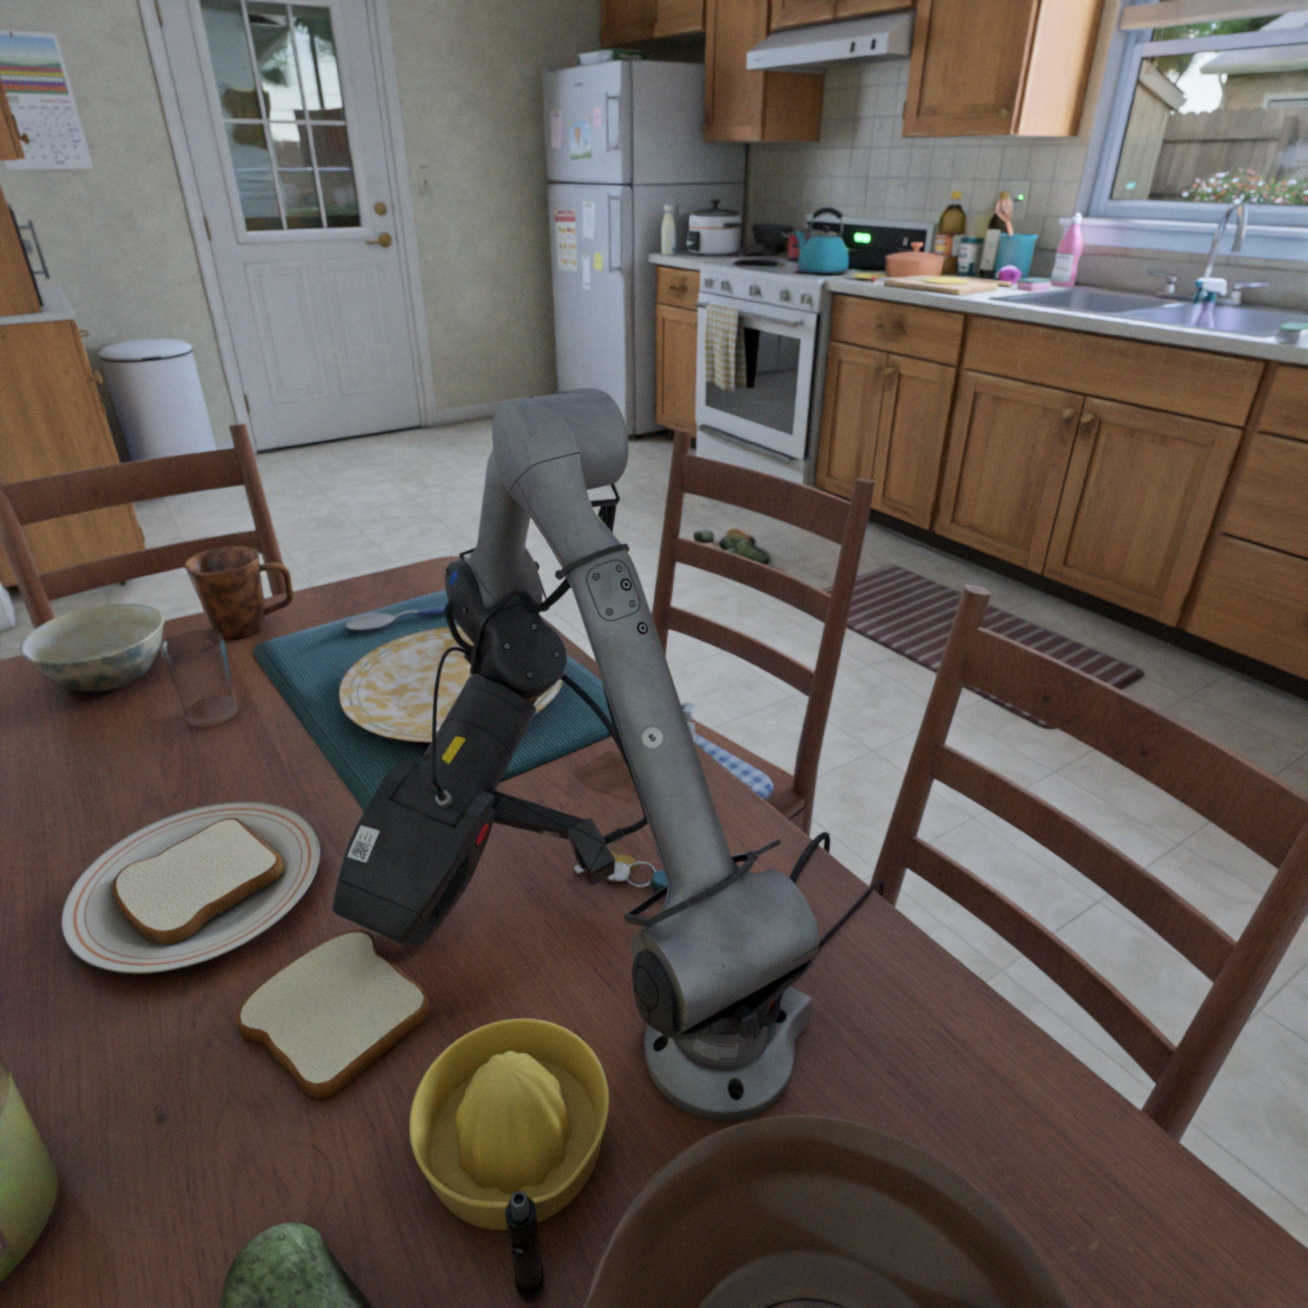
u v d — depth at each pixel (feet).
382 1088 1.941
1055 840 2.716
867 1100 1.916
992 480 9.581
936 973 2.214
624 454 1.880
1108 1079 4.612
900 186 11.795
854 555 3.875
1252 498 7.466
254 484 4.669
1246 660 8.165
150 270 12.600
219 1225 1.692
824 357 11.188
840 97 12.212
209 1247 1.658
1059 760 7.057
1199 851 6.129
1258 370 7.169
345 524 11.627
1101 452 8.472
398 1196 1.739
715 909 1.775
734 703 7.799
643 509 12.115
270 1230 1.536
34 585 4.221
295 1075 1.927
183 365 12.230
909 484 10.572
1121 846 6.174
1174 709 7.708
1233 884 5.850
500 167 14.712
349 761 2.983
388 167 13.766
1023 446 9.152
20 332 8.519
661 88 12.722
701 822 1.807
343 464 13.911
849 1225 1.608
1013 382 9.043
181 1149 1.822
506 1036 1.958
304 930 2.339
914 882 5.869
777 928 1.803
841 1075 1.968
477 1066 1.951
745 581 4.447
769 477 4.180
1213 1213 1.710
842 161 12.484
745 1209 1.610
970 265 10.736
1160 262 9.319
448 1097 1.902
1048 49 8.965
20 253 8.277
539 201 15.312
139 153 11.989
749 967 1.761
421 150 13.932
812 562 10.521
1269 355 6.982
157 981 2.194
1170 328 7.548
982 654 2.824
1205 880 5.883
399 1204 1.726
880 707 7.740
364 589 4.192
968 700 7.839
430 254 14.659
